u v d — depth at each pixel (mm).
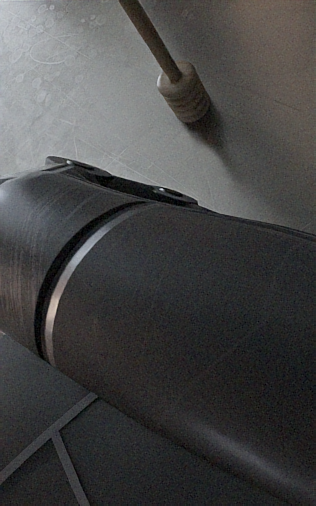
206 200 220
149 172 238
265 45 228
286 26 226
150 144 242
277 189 207
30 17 309
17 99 293
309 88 213
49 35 296
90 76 272
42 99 284
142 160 241
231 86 230
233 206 213
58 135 271
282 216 203
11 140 286
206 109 230
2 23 319
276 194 206
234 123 224
